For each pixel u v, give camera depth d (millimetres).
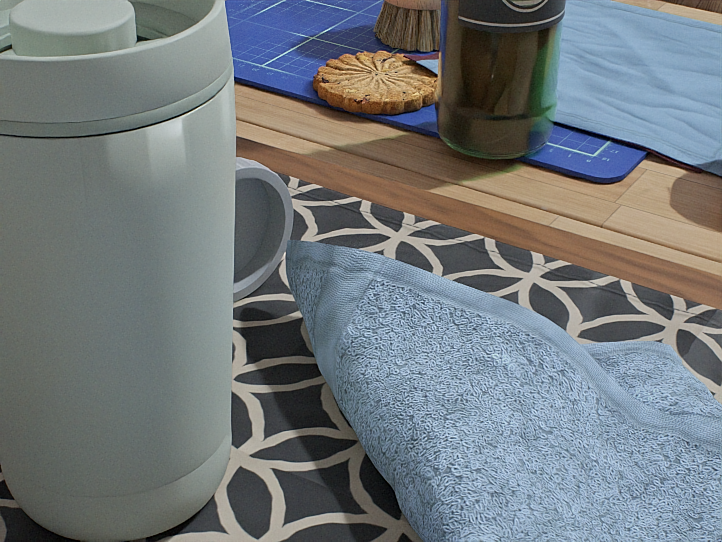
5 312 338
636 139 669
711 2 2730
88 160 310
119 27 325
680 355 466
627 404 412
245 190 486
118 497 369
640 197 630
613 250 529
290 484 406
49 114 304
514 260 520
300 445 422
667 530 373
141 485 368
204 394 368
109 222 320
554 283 506
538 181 643
